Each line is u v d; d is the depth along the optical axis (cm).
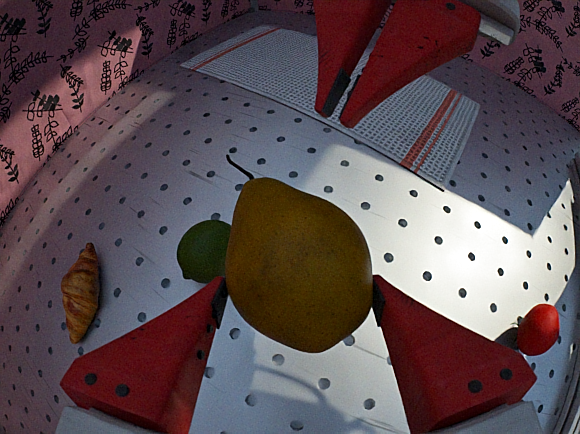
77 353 23.9
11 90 26.8
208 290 11.0
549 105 48.9
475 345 6.6
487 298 26.2
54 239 32.9
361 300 9.9
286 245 9.5
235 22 72.9
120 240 33.1
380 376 23.2
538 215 31.5
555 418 14.4
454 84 50.0
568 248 27.8
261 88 47.8
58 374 21.8
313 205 10.6
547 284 25.6
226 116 44.2
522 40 41.5
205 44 64.0
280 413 21.8
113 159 41.8
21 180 38.0
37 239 33.0
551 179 35.4
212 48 60.8
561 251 27.8
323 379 24.5
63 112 42.7
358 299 9.8
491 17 7.6
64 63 36.5
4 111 27.3
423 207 33.2
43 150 41.5
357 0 9.8
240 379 23.7
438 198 33.9
